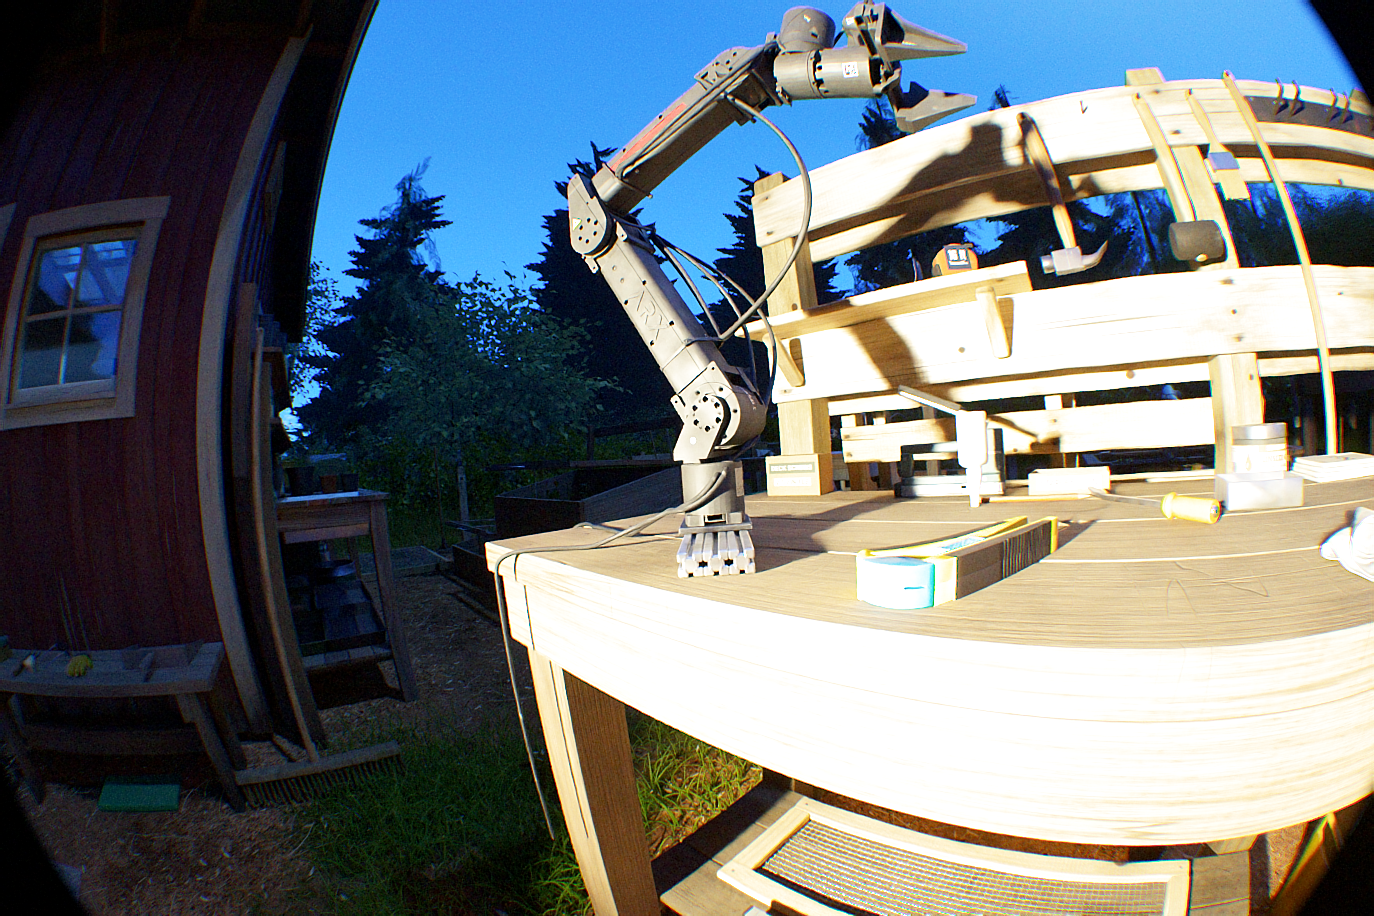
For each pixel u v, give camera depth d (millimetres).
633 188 516
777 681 279
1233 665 89
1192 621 127
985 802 178
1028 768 165
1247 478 265
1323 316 219
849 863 617
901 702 220
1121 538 281
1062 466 783
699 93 442
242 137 1007
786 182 1008
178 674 658
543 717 576
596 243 502
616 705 574
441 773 1107
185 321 964
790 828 725
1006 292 688
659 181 526
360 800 884
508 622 2684
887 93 381
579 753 525
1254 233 4756
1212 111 302
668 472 2880
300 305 3344
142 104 539
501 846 794
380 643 1654
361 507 1573
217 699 836
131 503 794
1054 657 157
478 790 1098
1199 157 372
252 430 1055
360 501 1555
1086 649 147
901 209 924
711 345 489
